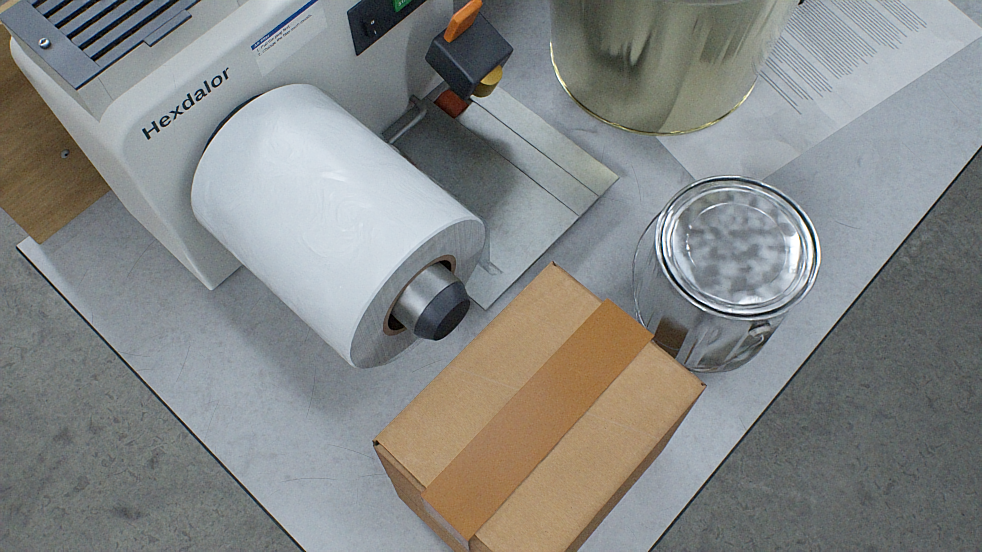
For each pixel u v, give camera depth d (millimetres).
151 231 925
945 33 1062
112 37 660
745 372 881
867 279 924
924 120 1009
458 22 825
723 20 809
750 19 819
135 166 704
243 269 935
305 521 823
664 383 678
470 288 886
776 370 882
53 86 699
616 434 661
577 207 925
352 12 786
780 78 1035
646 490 832
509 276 891
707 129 1005
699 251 783
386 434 663
